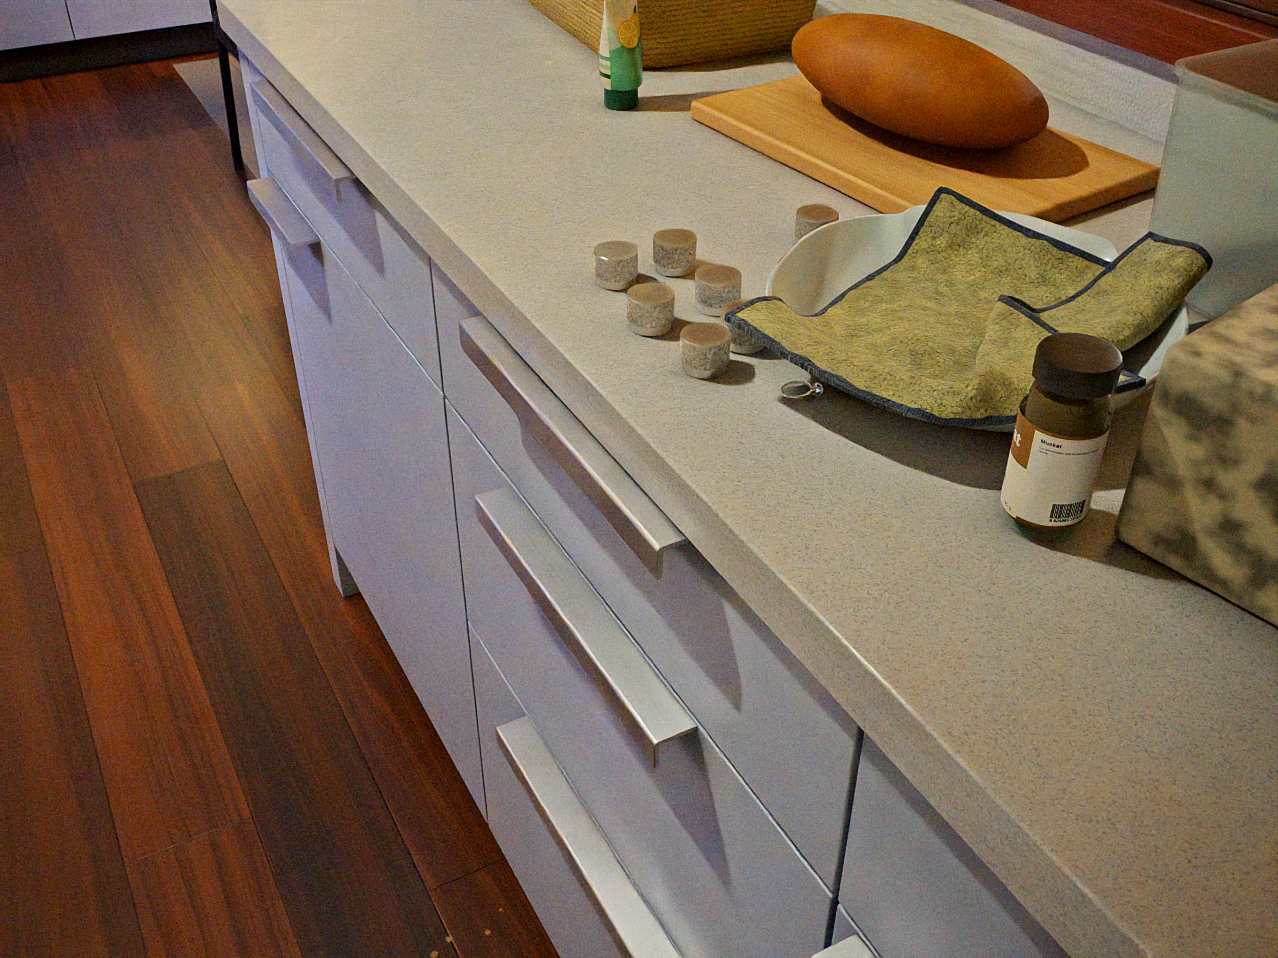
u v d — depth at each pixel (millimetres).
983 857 529
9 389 2478
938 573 624
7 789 1666
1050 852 488
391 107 1163
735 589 671
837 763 655
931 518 660
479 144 1088
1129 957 461
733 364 787
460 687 1405
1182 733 538
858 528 653
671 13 1212
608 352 799
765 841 767
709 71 1247
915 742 552
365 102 1174
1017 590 613
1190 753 529
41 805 1645
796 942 768
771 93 1142
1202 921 463
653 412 742
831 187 1011
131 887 1542
